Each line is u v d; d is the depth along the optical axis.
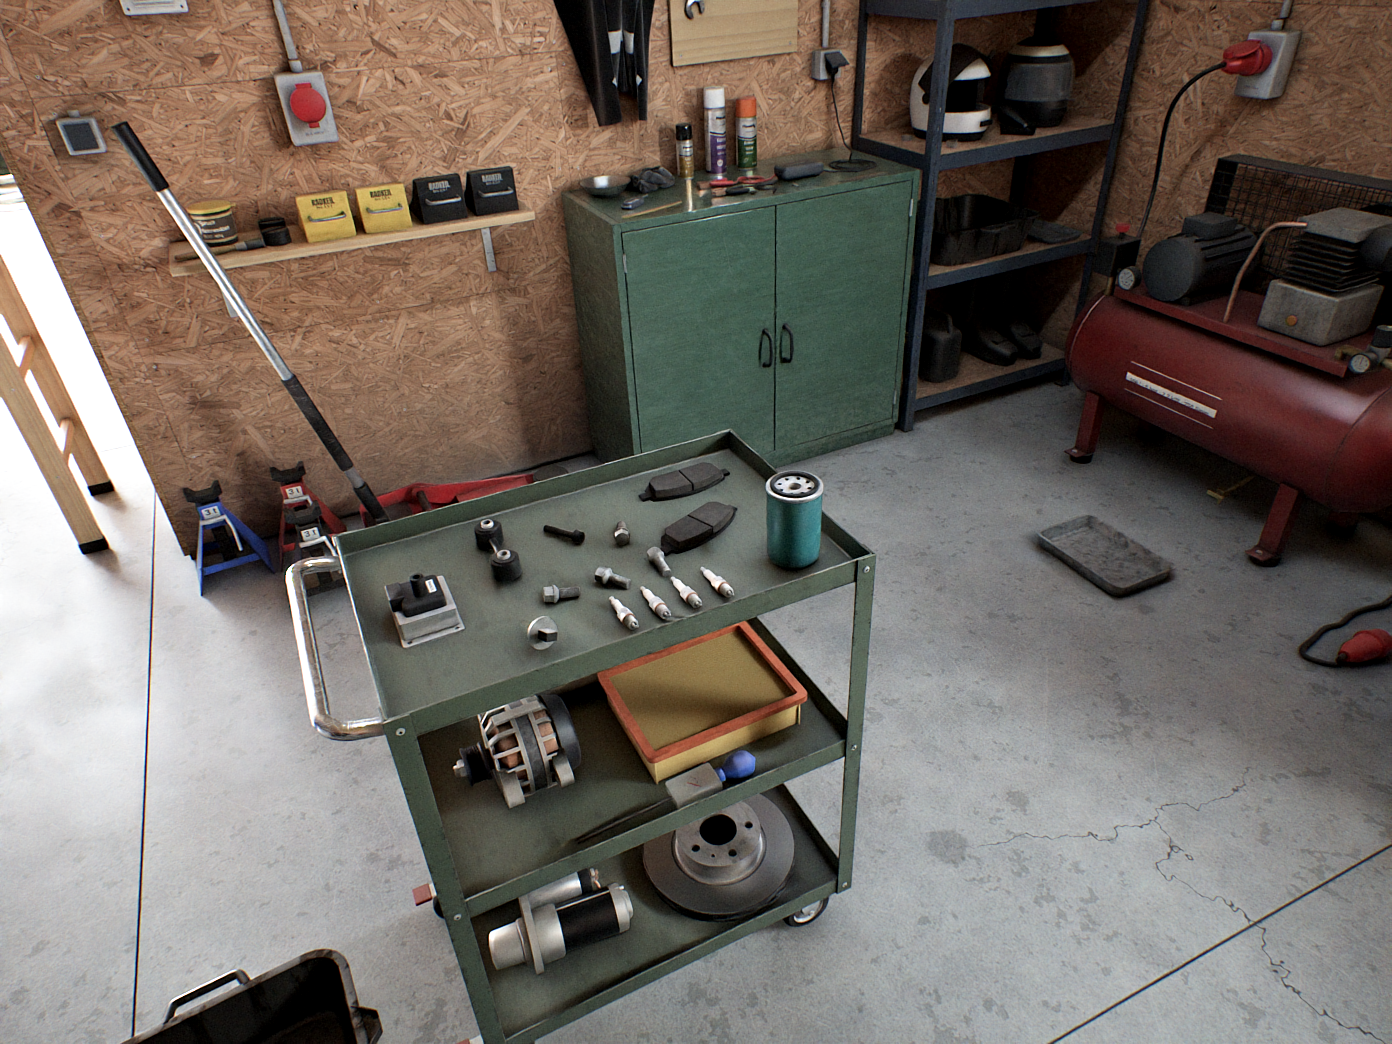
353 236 2.364
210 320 2.506
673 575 1.258
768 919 1.552
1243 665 2.215
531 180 2.692
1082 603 2.433
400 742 1.022
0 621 2.593
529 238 2.771
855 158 2.926
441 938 1.714
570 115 2.652
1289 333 2.389
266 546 2.833
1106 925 1.676
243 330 2.553
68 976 1.696
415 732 1.028
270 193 2.422
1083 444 3.015
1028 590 2.489
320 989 1.591
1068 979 1.597
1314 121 2.536
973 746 2.039
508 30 2.479
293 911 1.778
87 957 1.725
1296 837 1.816
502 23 2.465
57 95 2.149
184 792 2.040
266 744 2.147
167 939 1.745
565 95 2.621
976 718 2.108
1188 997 1.566
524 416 3.051
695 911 1.562
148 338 2.463
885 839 1.846
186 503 2.714
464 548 1.337
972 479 2.981
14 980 1.697
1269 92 2.561
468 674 1.110
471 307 2.796
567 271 2.873
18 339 2.852
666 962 1.478
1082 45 3.121
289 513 2.449
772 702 1.439
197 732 2.191
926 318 3.331
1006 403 3.420
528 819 1.346
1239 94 2.632
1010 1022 1.541
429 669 1.121
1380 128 2.402
